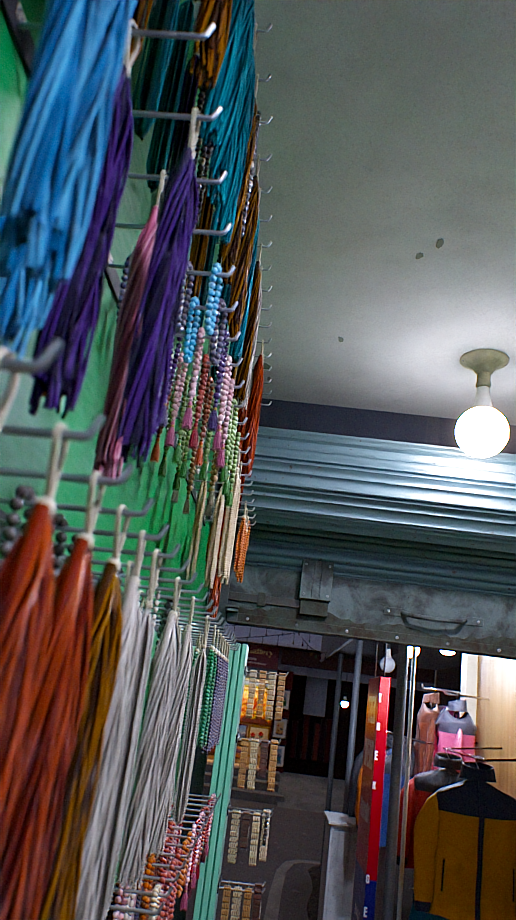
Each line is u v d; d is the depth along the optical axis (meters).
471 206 1.448
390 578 2.276
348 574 2.279
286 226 1.584
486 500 2.051
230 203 0.794
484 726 4.313
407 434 2.461
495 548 2.123
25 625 0.294
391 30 1.098
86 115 0.320
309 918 6.899
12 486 0.607
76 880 0.432
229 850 1.876
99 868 0.504
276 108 1.271
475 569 2.280
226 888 1.851
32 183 0.269
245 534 1.758
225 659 1.608
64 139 0.285
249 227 1.050
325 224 1.561
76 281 0.436
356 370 2.215
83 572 0.386
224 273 0.791
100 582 0.457
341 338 2.033
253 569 2.291
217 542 1.461
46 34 0.285
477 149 1.303
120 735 0.517
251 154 0.906
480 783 3.222
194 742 1.062
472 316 1.839
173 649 0.739
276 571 2.288
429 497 2.057
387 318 1.900
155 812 0.716
